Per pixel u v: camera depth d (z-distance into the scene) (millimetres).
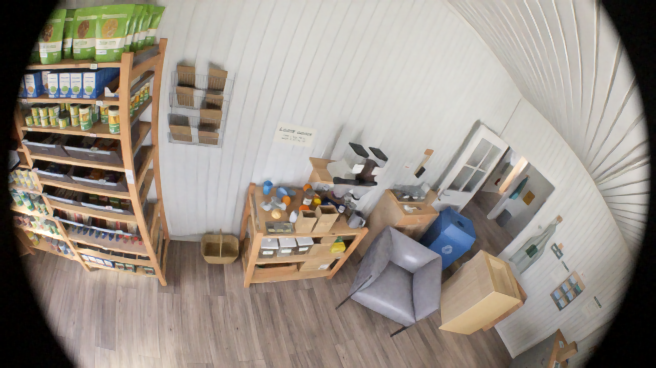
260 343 1386
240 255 2004
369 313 1980
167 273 1488
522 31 717
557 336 1064
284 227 1506
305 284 2030
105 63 460
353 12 1149
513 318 1936
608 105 352
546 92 1180
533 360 1084
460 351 1752
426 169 2441
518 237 2239
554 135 1862
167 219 1617
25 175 372
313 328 1669
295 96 1400
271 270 1772
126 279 1202
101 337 656
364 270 1776
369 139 1852
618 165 486
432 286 1661
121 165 752
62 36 269
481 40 1516
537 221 2026
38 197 516
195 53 996
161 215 1516
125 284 1162
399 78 1564
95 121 623
